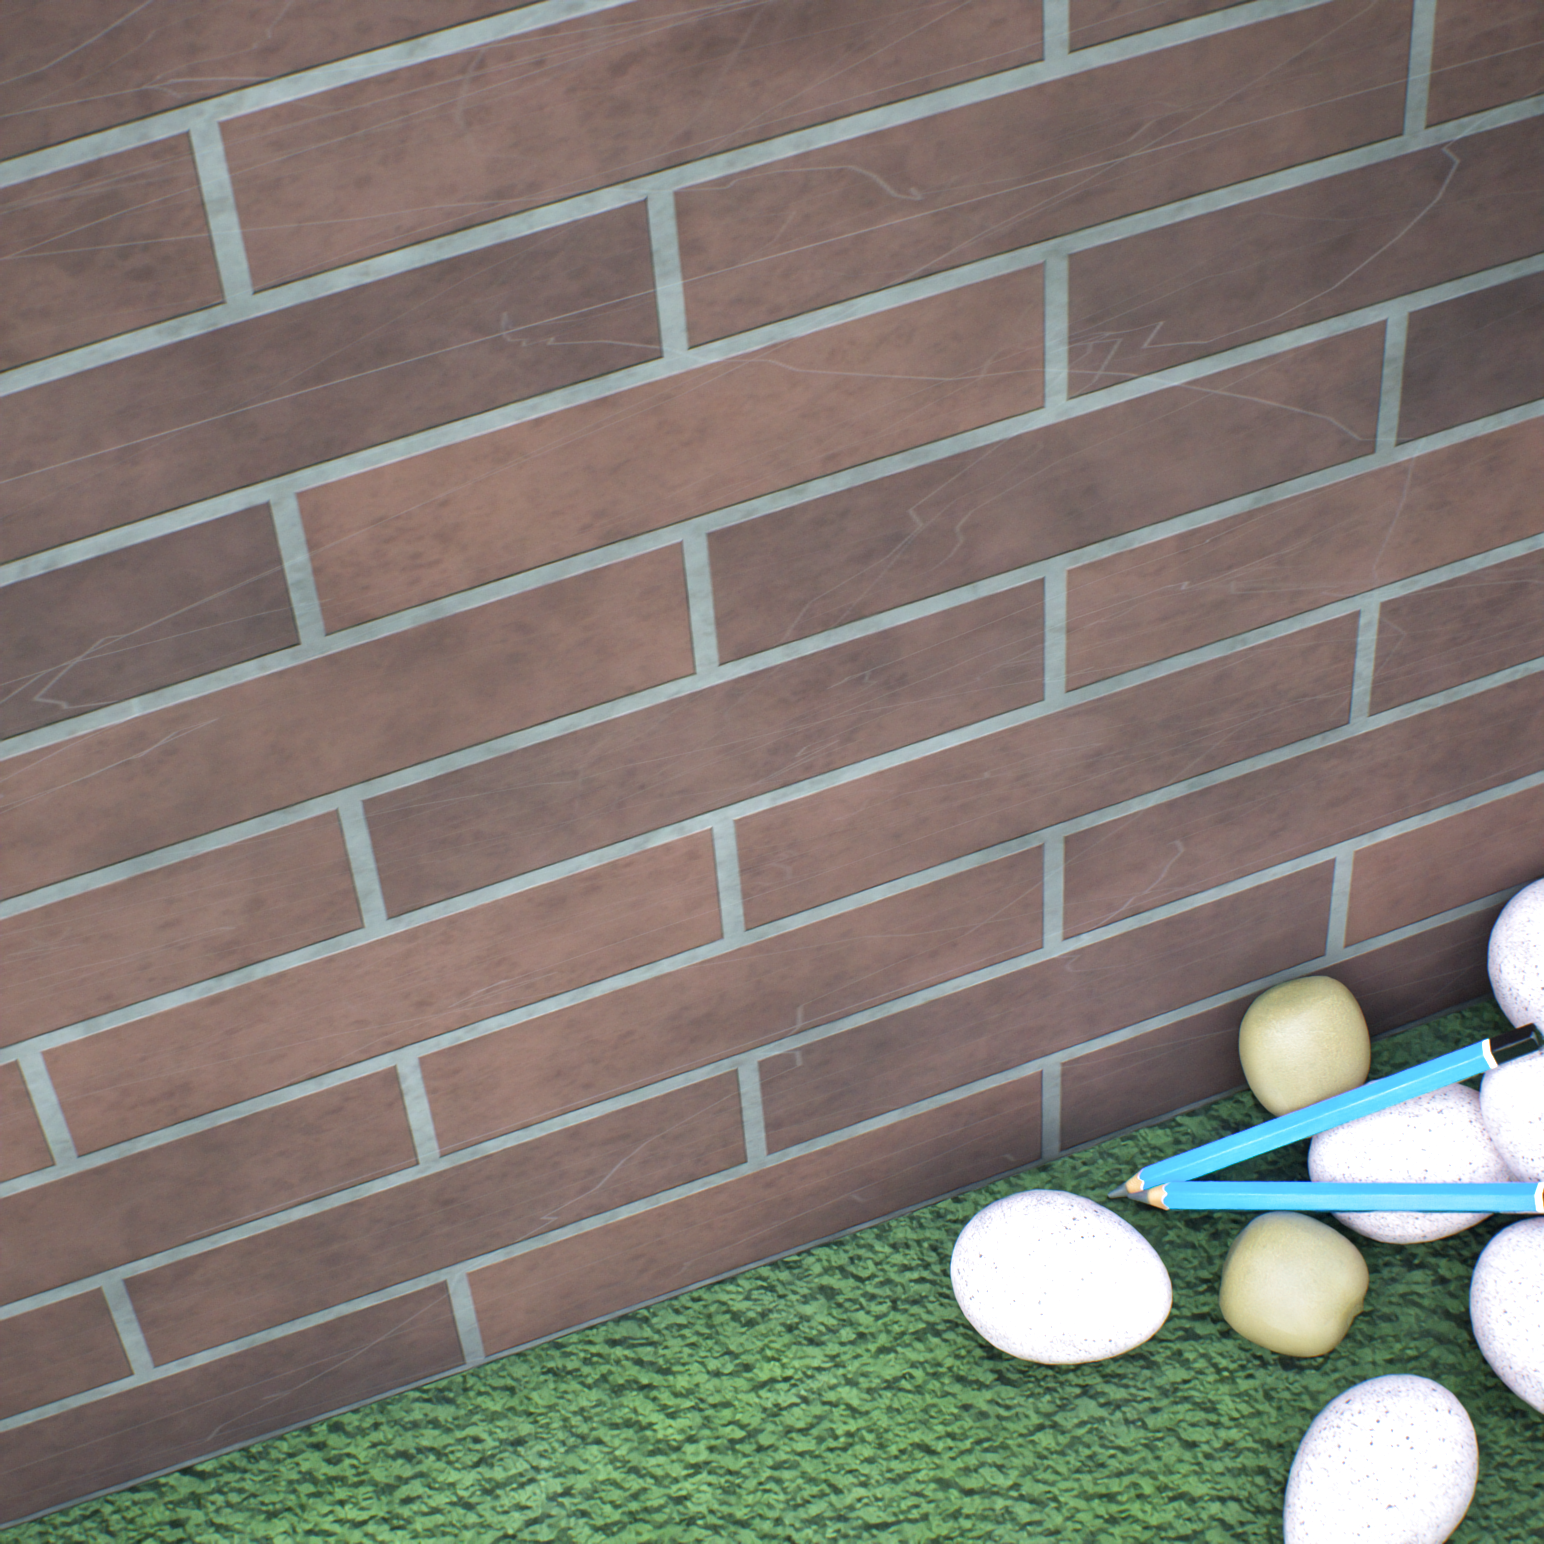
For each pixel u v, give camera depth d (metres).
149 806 1.011
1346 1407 1.183
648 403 0.971
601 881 1.108
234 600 0.966
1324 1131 1.261
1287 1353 1.245
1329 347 1.055
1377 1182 1.242
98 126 0.840
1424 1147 1.246
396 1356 1.253
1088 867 1.196
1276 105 0.976
